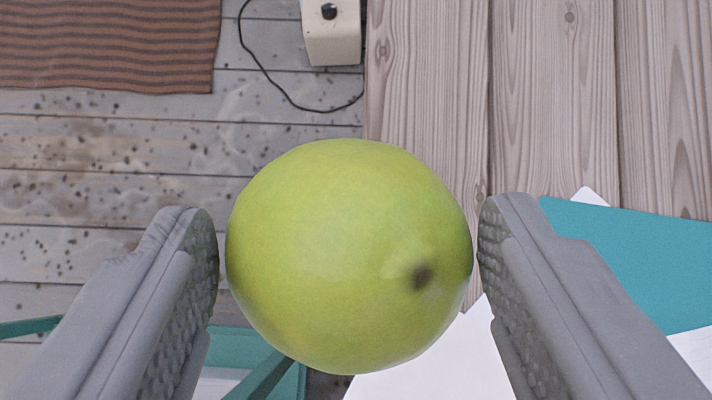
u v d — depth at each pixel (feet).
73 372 0.240
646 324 0.259
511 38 1.449
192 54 4.290
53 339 0.263
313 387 3.903
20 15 4.368
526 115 1.416
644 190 1.380
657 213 1.370
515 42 1.447
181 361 0.333
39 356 0.252
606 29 1.448
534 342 0.304
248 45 4.316
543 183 1.387
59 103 4.269
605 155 1.396
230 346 3.254
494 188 1.388
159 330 0.281
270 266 0.362
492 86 1.432
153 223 0.369
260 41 4.319
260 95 4.250
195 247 0.371
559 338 0.257
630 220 1.363
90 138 4.220
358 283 0.347
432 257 0.363
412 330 0.383
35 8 4.373
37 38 4.334
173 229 0.361
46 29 4.345
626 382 0.227
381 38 1.456
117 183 4.161
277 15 4.351
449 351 1.321
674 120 1.406
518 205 0.372
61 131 4.233
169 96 4.262
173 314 0.328
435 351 1.323
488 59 1.448
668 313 1.327
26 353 3.978
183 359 0.337
